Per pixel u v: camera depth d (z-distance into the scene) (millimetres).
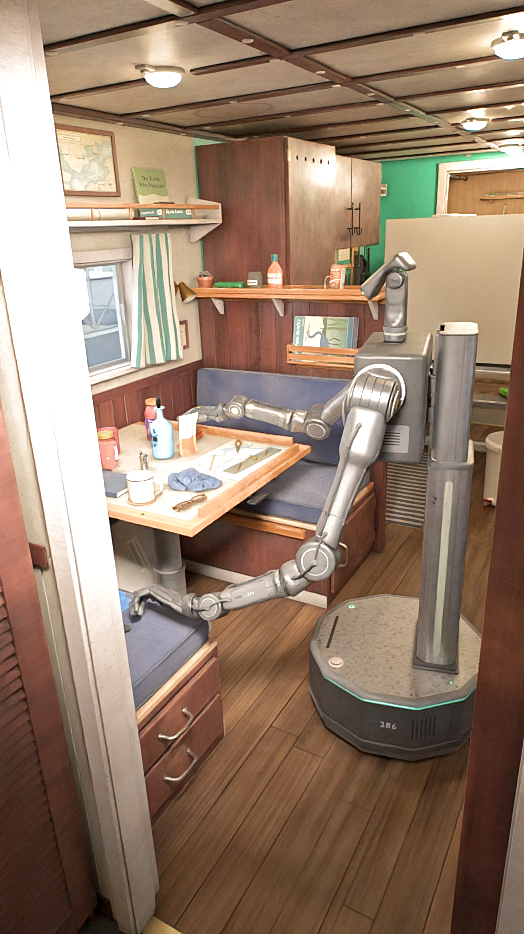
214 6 1299
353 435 1493
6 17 846
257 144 2839
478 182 6147
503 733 890
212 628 2616
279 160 2814
